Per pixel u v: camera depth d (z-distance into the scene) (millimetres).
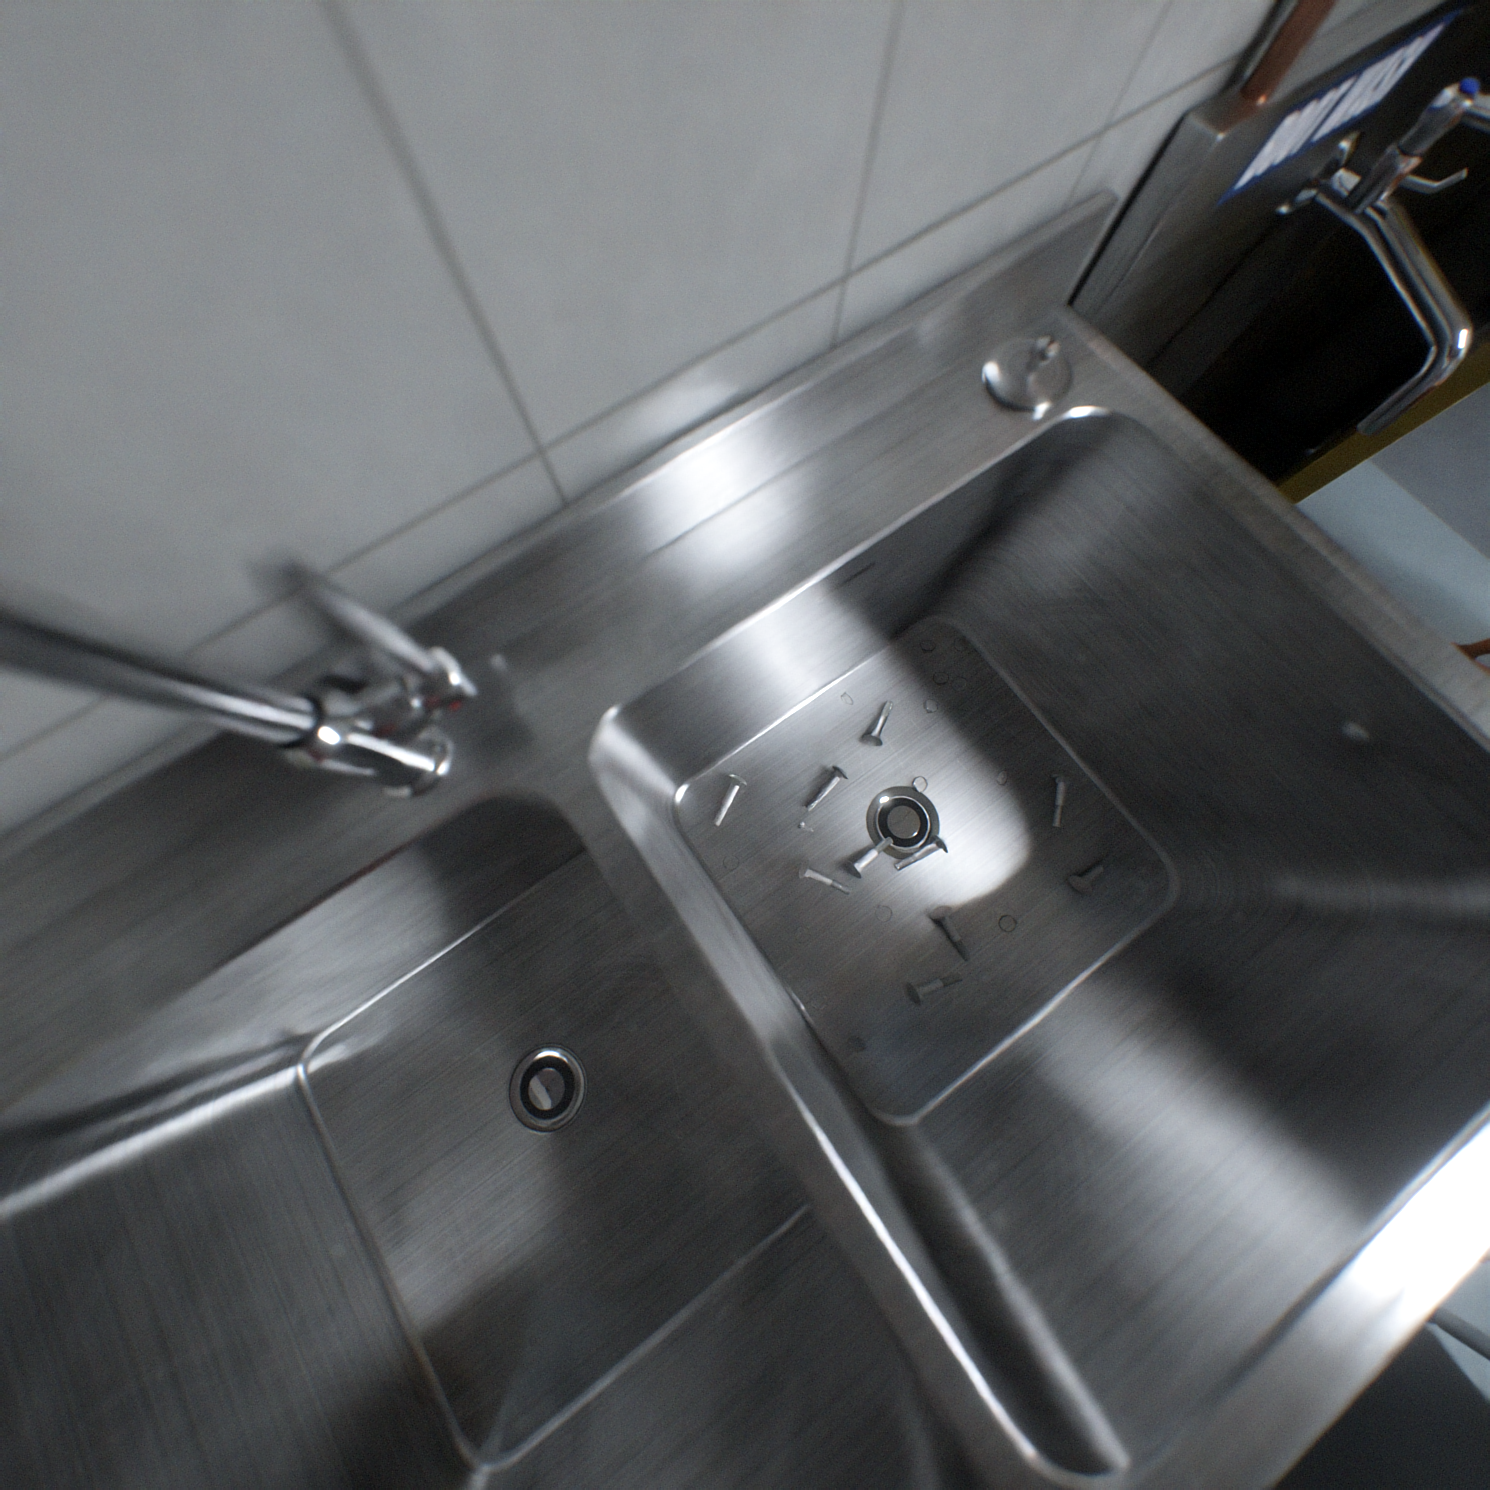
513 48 137
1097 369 368
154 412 154
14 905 262
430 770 297
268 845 296
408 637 271
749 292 239
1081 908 550
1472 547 1351
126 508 169
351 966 416
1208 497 347
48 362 134
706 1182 496
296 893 290
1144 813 553
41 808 242
